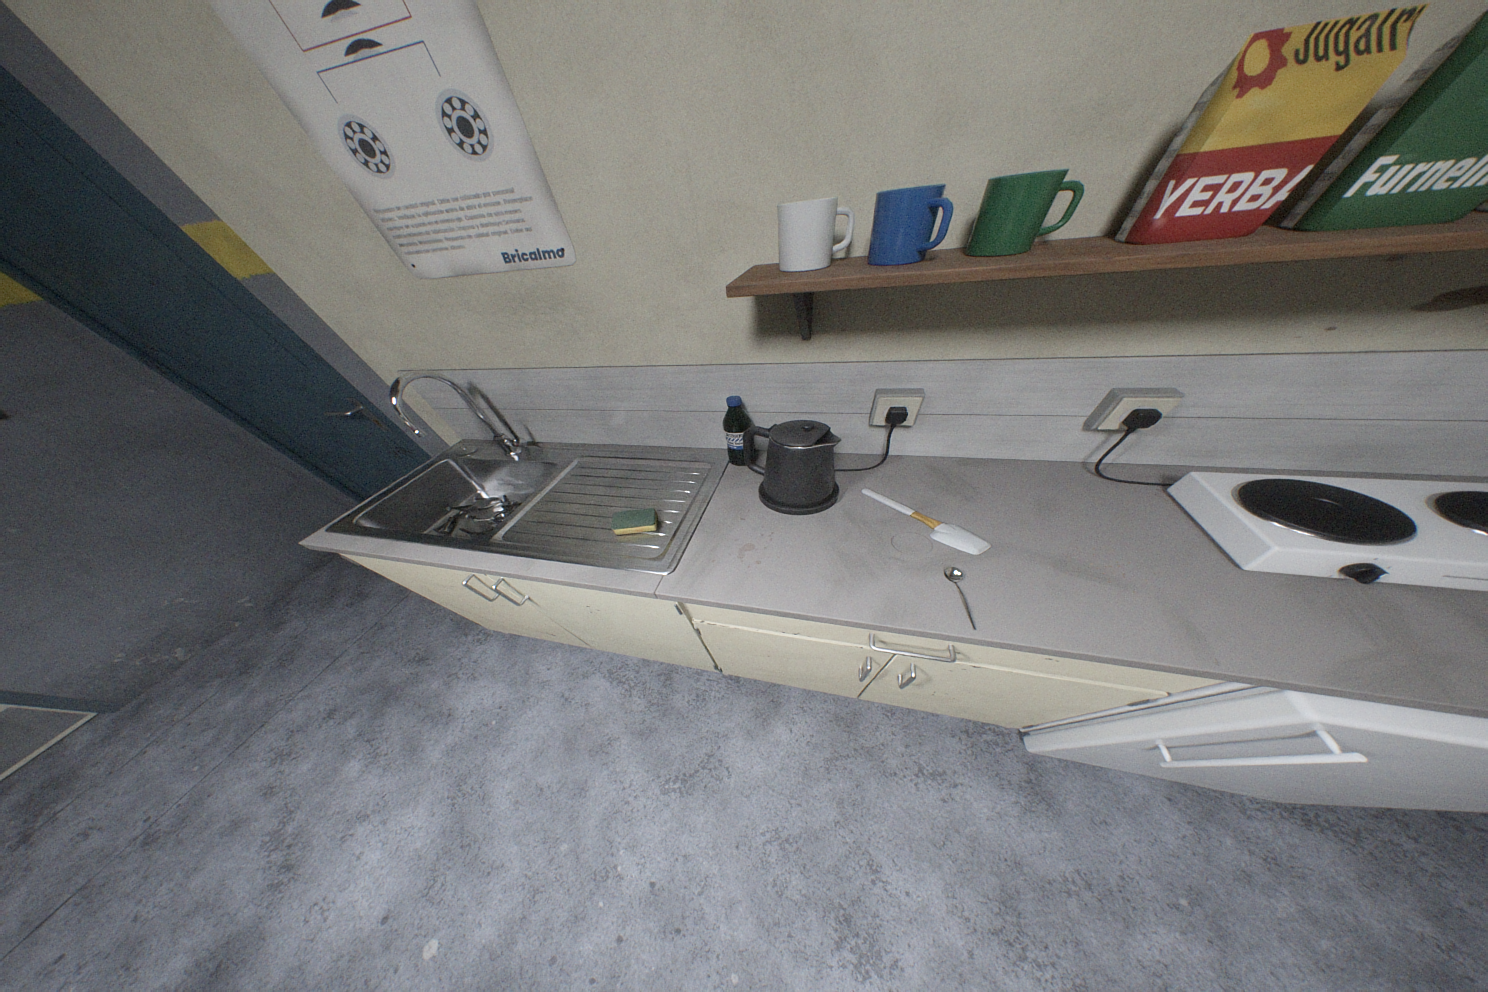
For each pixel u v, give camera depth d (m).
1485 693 0.455
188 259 0.951
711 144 0.561
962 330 0.701
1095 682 0.682
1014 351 0.713
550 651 1.528
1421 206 0.394
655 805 1.099
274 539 1.884
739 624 0.814
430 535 0.903
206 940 0.973
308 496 1.986
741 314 0.761
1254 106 0.369
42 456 1.301
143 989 0.918
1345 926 0.812
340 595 1.895
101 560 1.436
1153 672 0.589
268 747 1.342
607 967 0.871
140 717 1.483
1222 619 0.557
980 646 0.644
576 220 0.682
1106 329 0.652
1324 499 0.618
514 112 0.575
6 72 0.673
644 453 1.104
